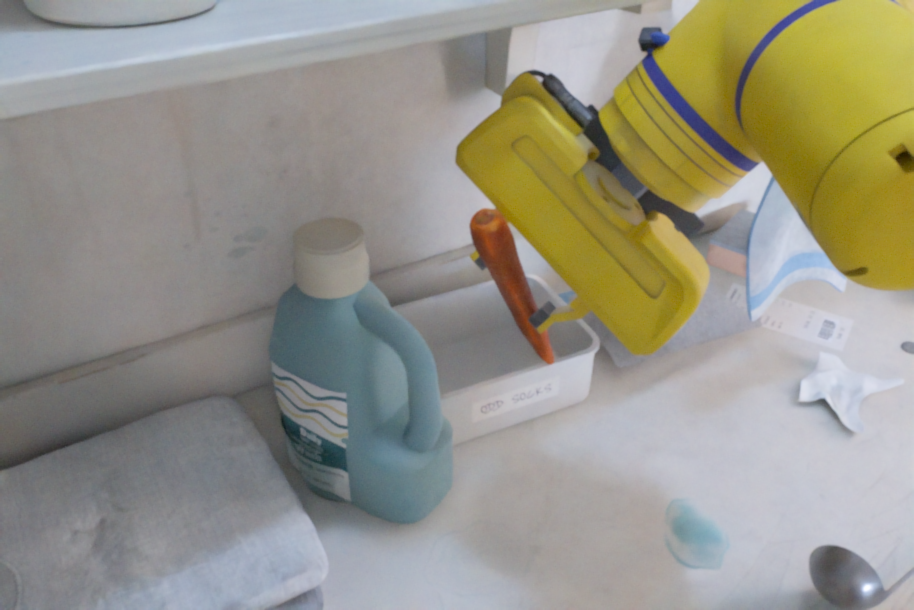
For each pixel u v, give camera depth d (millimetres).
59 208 716
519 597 700
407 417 739
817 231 388
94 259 756
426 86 845
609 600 699
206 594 648
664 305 560
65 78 388
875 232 369
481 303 953
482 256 573
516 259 584
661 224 564
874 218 363
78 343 791
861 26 399
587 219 566
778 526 764
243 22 446
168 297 815
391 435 722
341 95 801
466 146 581
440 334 951
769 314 1030
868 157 353
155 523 714
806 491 798
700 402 899
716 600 700
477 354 956
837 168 367
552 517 769
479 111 895
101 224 743
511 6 494
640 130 504
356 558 730
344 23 448
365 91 812
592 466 821
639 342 574
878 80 370
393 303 946
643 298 565
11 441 784
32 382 777
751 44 446
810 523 767
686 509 778
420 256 957
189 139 745
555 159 560
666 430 863
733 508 780
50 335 772
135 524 712
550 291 934
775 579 717
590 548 741
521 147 569
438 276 960
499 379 812
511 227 1009
